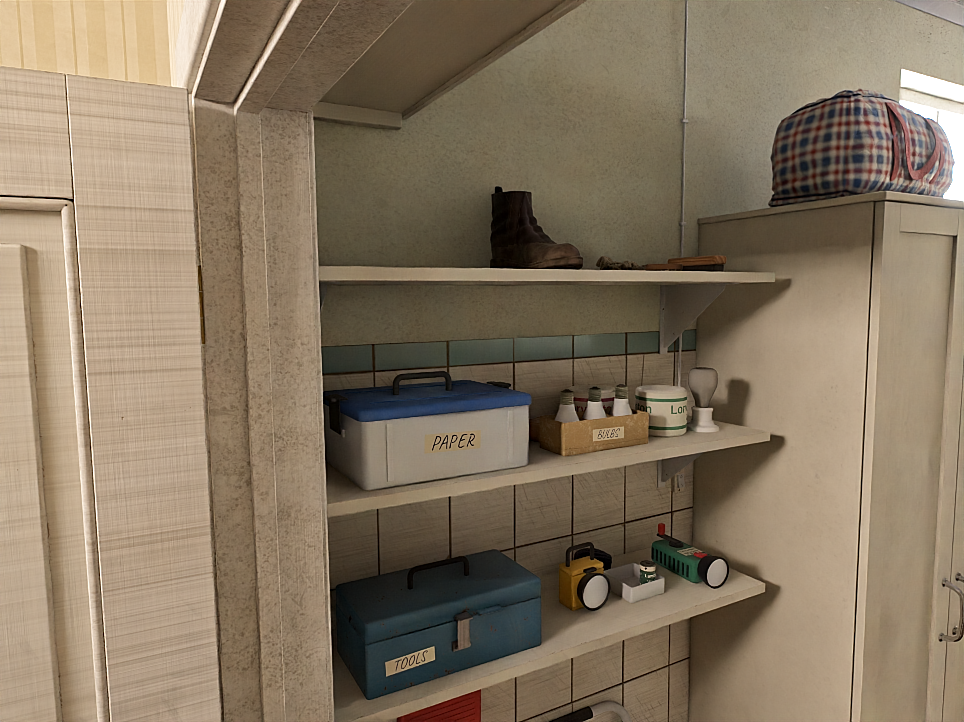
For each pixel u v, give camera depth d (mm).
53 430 658
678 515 1648
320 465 827
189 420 700
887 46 1919
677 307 1526
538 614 1146
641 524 1588
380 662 1005
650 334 1554
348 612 1062
